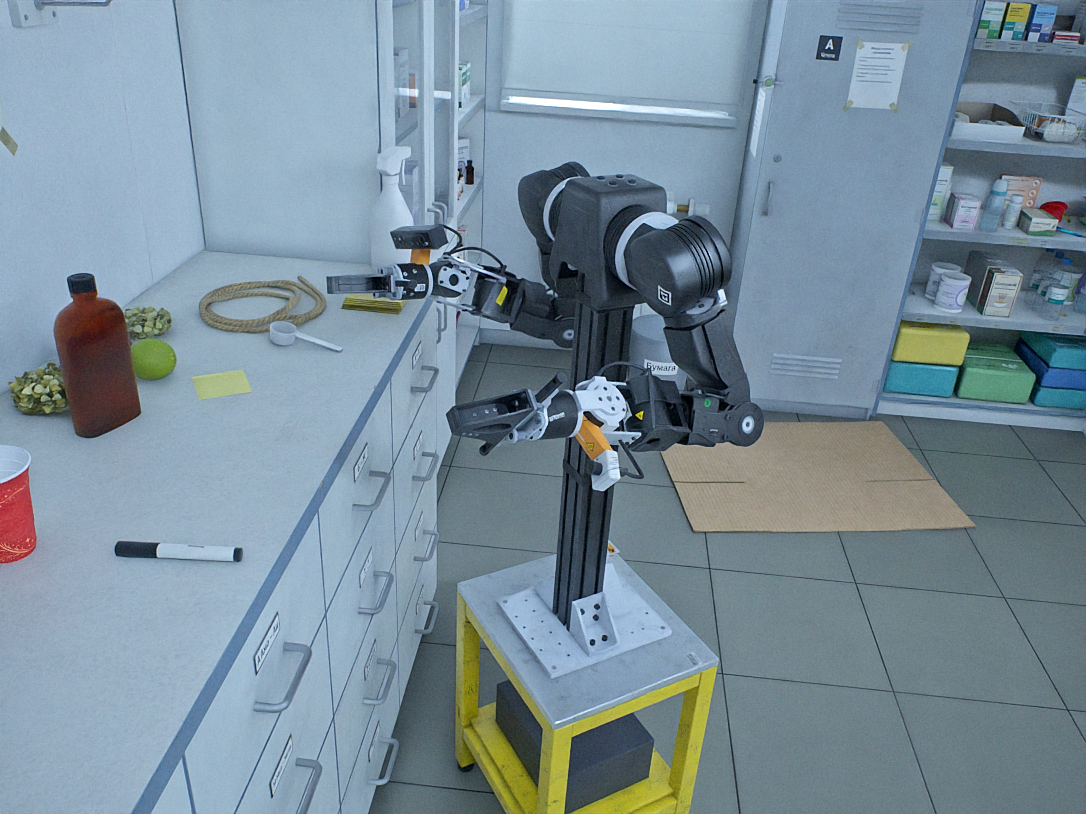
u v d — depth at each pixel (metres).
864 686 2.101
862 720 2.007
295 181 1.807
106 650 0.848
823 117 2.809
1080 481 2.998
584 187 1.167
